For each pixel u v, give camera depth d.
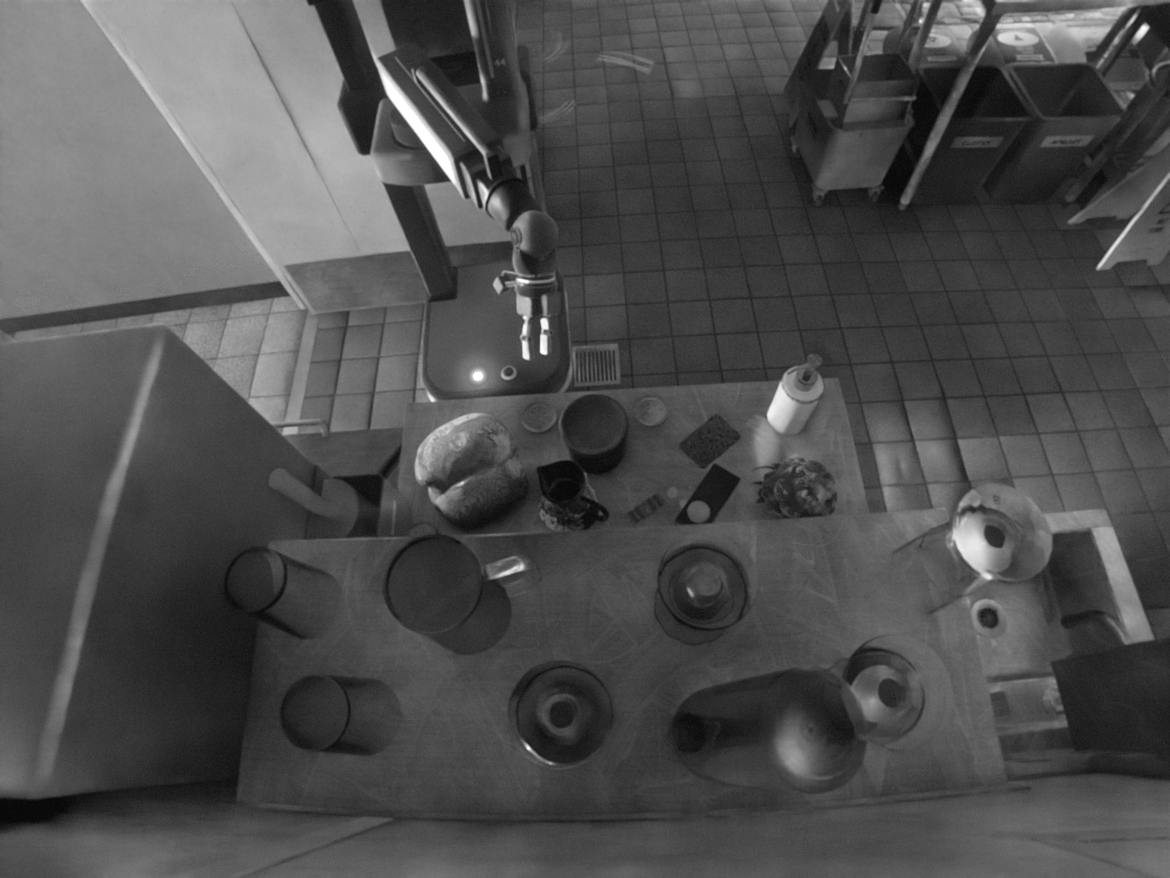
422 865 0.332
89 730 0.413
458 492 1.000
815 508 0.928
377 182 1.856
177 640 0.523
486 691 0.563
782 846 0.354
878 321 2.216
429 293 2.056
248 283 2.434
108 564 0.449
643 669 0.559
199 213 2.071
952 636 0.542
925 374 2.102
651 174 2.636
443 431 1.047
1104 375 2.035
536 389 1.900
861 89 2.010
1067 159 2.196
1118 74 2.366
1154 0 1.606
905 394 2.076
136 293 2.442
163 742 0.488
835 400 1.099
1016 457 1.937
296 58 1.461
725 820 0.470
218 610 0.590
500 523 1.056
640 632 0.574
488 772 0.531
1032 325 2.151
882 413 2.053
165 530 0.521
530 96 1.380
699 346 2.230
